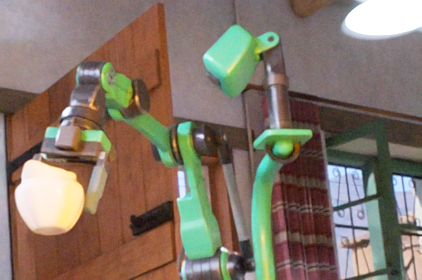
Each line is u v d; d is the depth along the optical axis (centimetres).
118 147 378.1
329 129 548.1
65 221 148.8
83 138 155.5
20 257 433.4
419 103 590.3
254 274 501.3
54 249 411.0
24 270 429.8
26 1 471.4
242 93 524.4
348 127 555.6
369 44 580.7
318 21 564.2
